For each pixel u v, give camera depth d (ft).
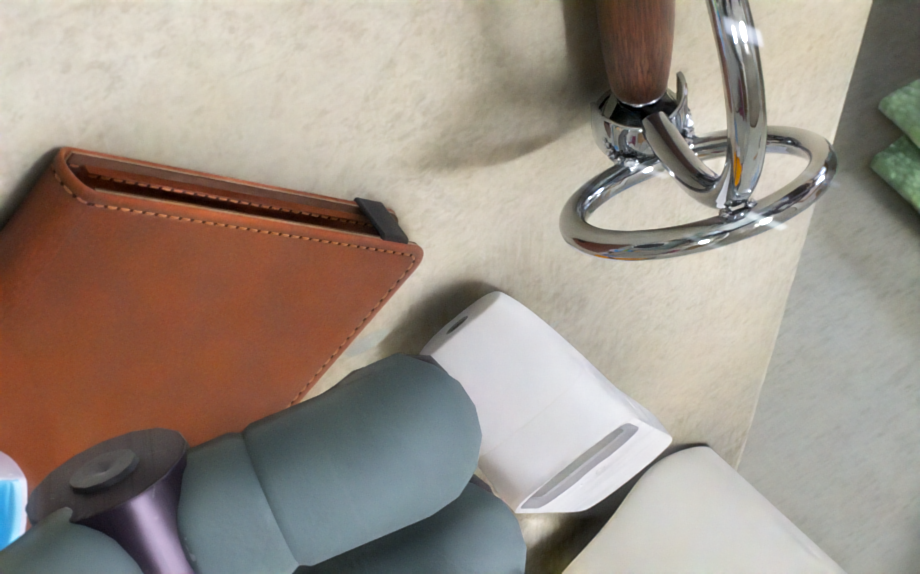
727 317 1.687
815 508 4.178
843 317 4.462
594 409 1.265
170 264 0.983
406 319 1.294
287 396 1.192
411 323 1.304
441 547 0.458
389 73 1.032
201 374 1.100
